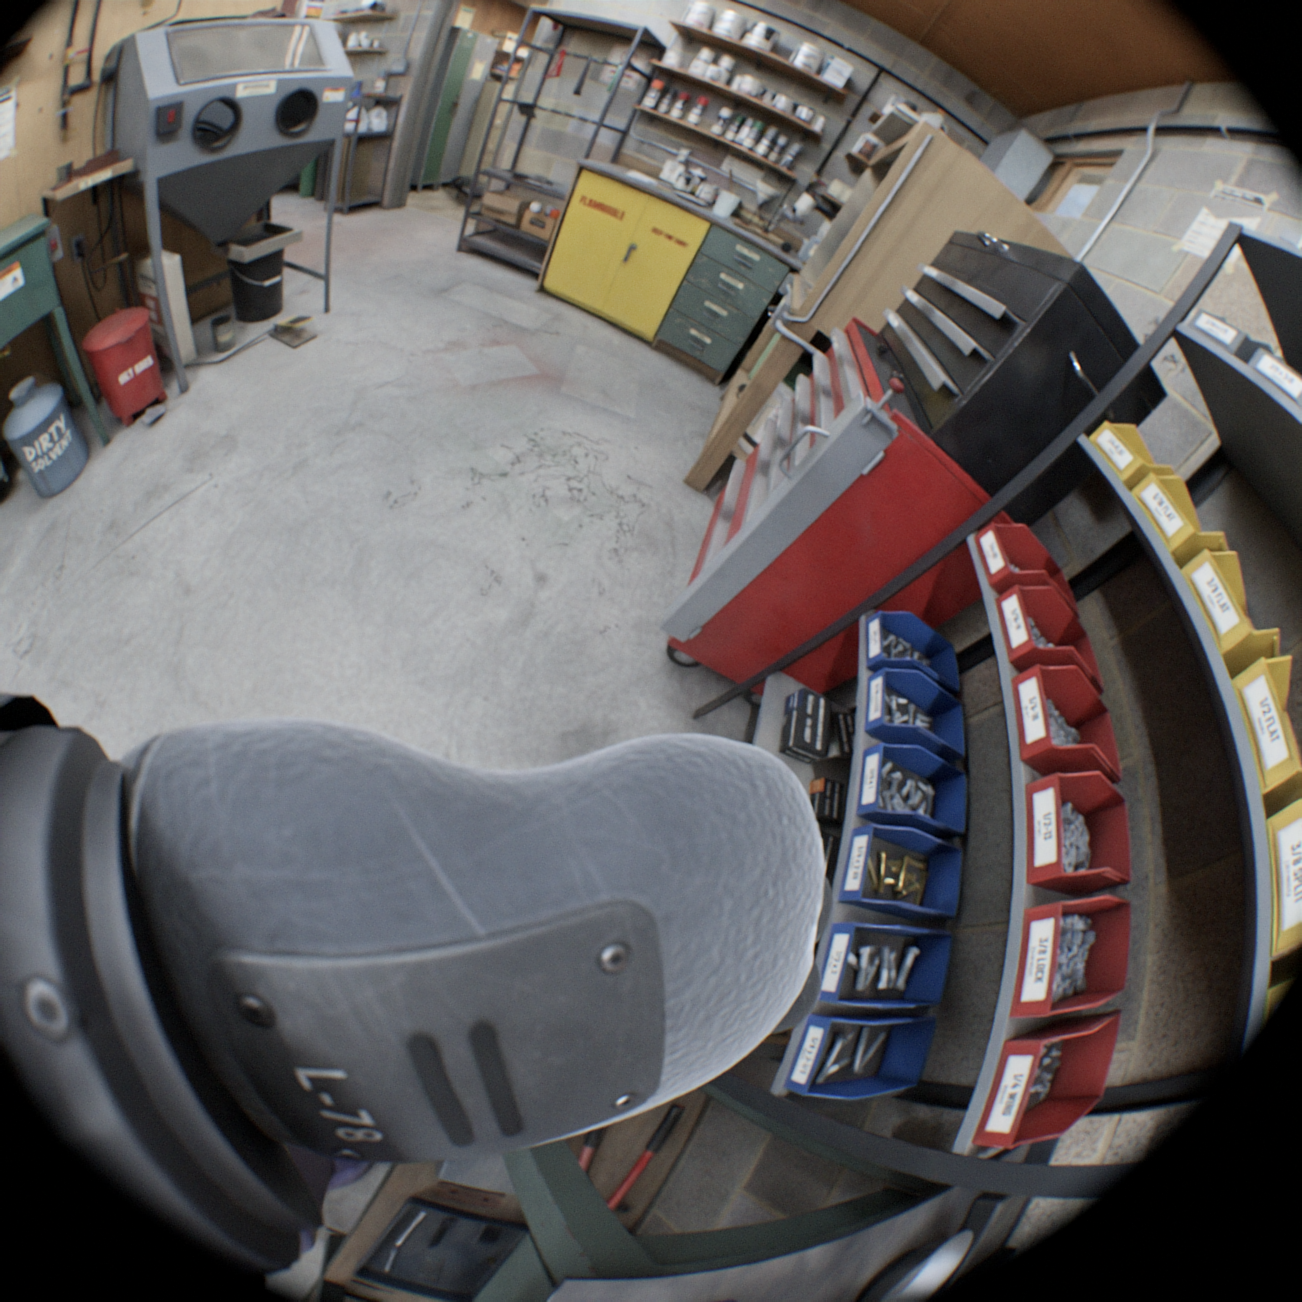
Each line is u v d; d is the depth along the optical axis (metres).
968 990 0.316
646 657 1.317
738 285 2.033
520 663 1.167
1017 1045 0.111
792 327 1.246
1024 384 0.443
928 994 0.313
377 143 2.315
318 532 1.139
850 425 0.609
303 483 1.201
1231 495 0.212
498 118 3.075
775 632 0.993
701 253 1.981
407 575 1.181
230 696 0.811
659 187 1.835
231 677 0.834
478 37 2.069
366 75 1.816
